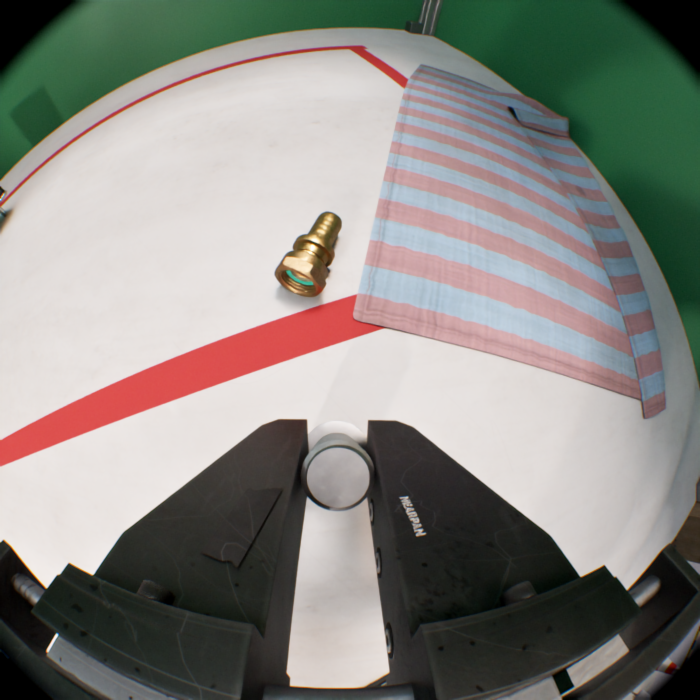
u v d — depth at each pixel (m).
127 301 0.141
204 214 0.157
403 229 0.160
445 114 0.200
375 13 0.257
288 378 0.137
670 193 0.133
